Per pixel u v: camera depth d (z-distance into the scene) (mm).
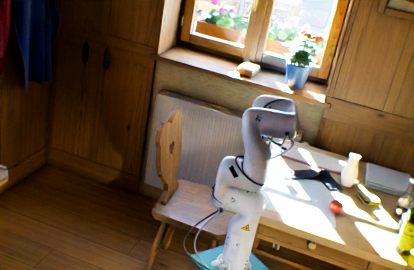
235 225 1869
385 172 2695
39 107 3497
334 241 2140
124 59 3288
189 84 3228
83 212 3330
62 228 3157
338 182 2580
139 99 3357
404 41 2738
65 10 3312
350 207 2391
